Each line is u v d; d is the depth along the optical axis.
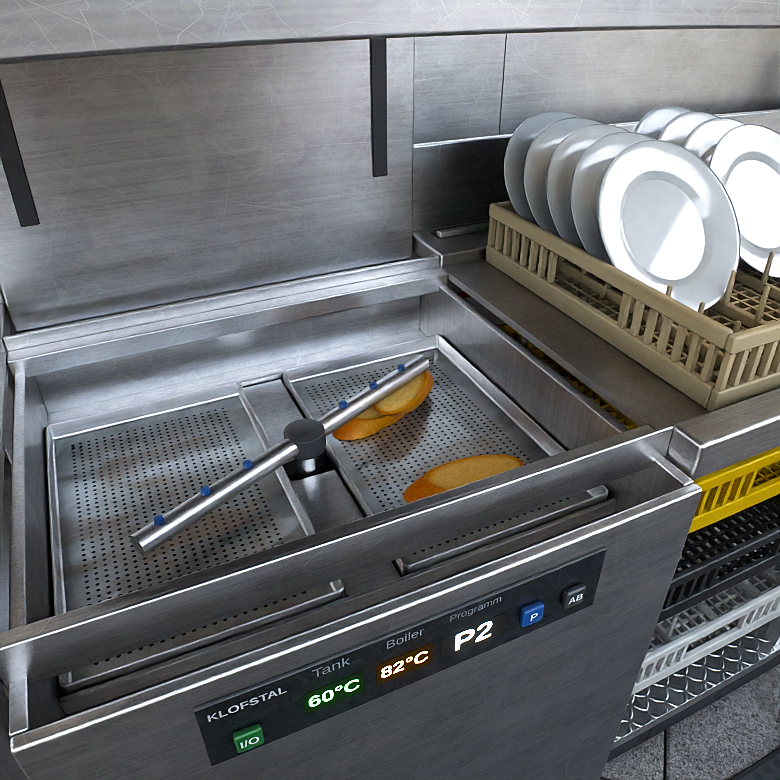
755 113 1.407
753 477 0.936
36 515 0.705
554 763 0.888
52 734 0.460
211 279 1.051
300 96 0.968
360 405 0.887
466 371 1.063
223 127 0.944
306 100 0.975
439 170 1.155
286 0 0.291
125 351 0.919
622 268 0.873
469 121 1.236
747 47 1.427
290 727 0.568
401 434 0.934
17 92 0.814
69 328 0.899
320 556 0.568
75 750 0.475
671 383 0.802
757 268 0.987
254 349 1.079
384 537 0.591
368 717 0.621
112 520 0.790
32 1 0.252
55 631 0.487
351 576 0.710
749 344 0.715
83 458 0.888
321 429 0.829
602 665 0.790
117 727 0.481
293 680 0.536
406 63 1.010
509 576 0.601
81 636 0.499
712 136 1.060
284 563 0.553
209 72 0.899
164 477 0.857
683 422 0.708
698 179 0.943
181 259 1.014
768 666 1.411
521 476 0.635
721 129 1.066
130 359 0.996
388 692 0.606
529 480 0.640
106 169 0.905
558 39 1.227
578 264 0.910
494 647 0.647
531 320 0.948
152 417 0.968
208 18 0.282
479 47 1.170
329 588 0.707
